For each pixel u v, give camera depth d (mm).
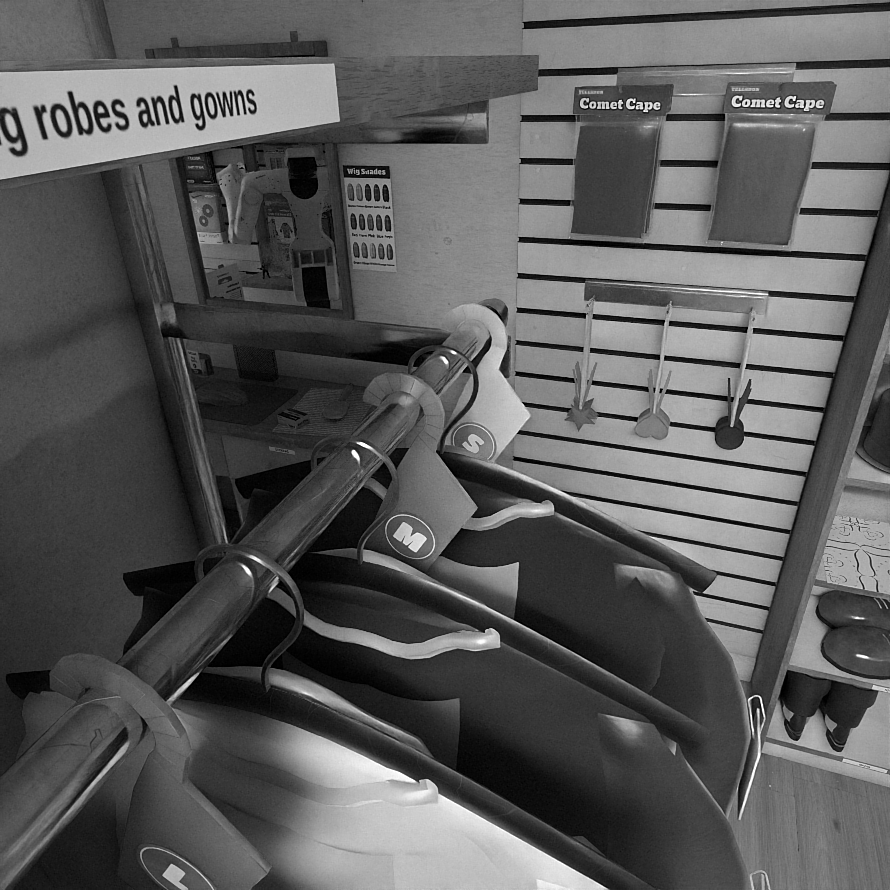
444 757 434
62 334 609
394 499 366
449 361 465
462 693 409
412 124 508
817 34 1424
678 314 1798
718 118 1568
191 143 176
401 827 321
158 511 758
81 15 579
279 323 639
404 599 399
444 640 391
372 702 438
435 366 451
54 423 615
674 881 417
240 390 2231
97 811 431
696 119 1585
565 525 494
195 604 256
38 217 570
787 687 1947
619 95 1489
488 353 540
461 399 569
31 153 136
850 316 1672
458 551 540
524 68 443
